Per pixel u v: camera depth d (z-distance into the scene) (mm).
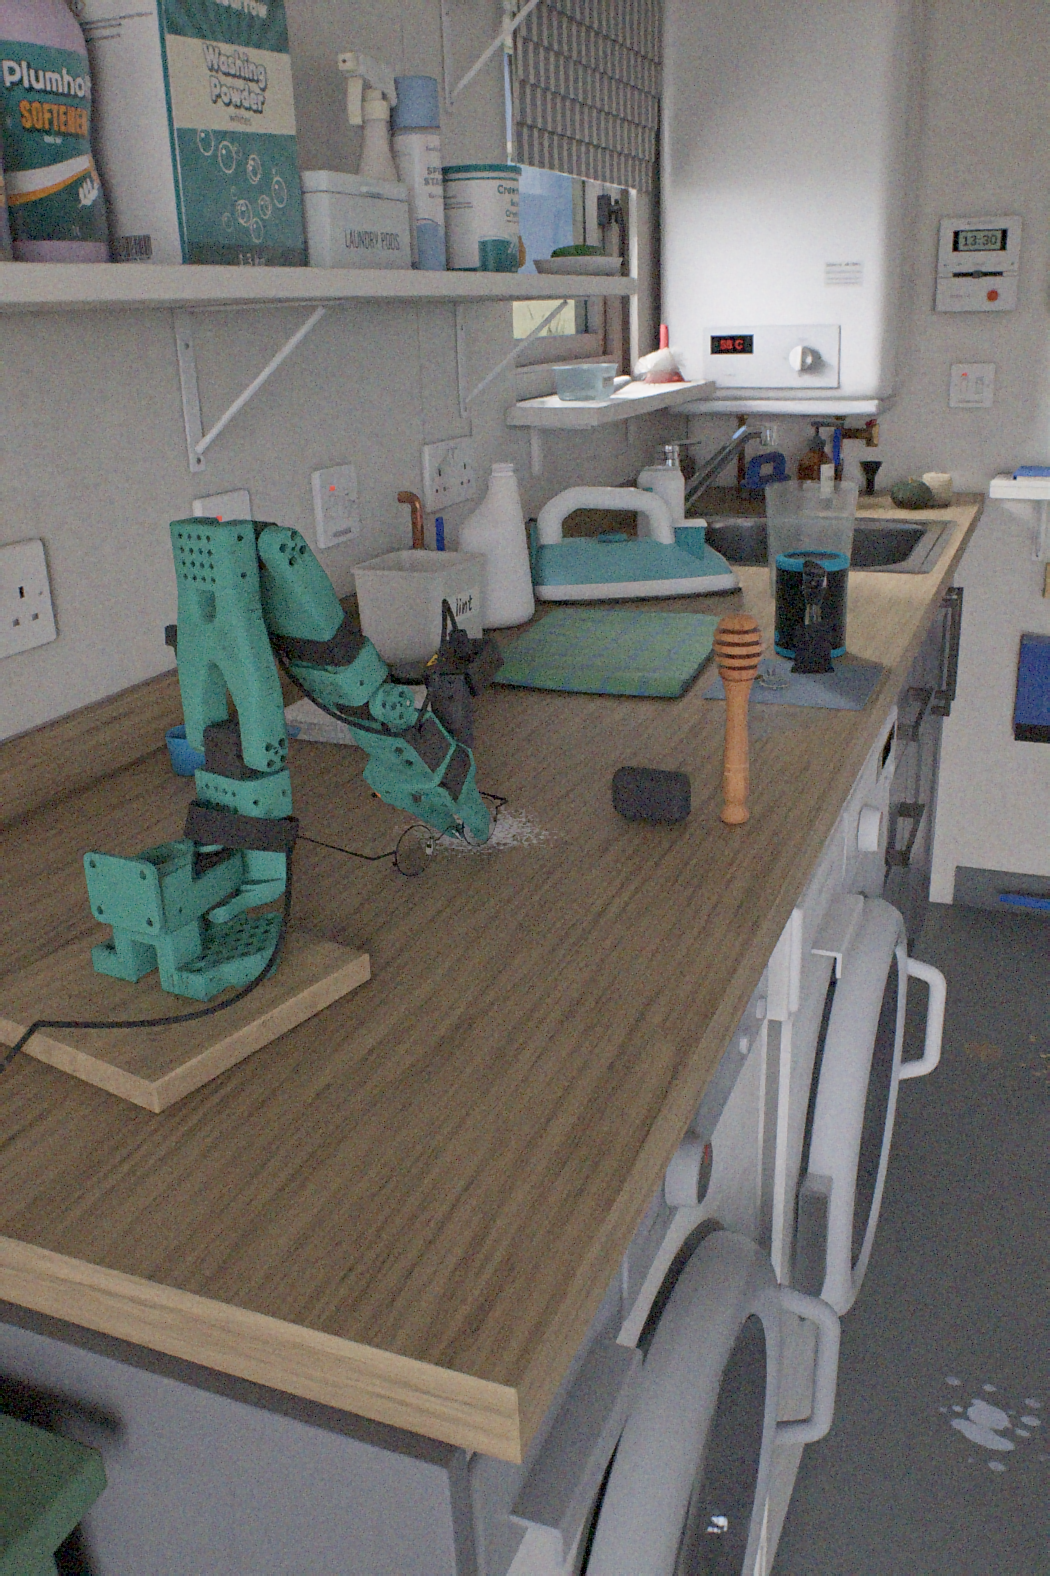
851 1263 1394
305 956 770
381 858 951
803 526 2347
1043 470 2475
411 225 1473
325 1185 594
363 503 1549
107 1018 708
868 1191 1515
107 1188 596
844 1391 1619
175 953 723
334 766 1149
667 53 2317
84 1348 553
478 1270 538
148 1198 588
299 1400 523
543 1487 602
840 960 1096
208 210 1025
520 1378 481
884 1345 1689
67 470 1084
